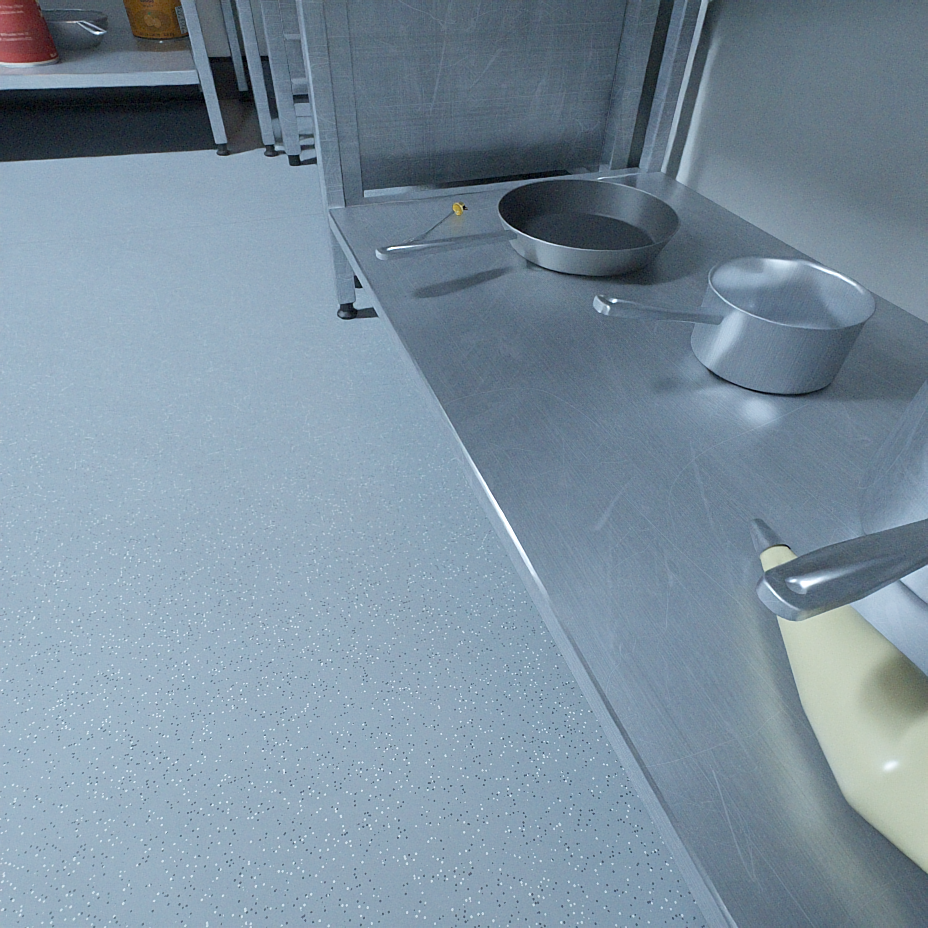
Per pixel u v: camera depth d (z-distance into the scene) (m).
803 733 0.394
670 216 0.901
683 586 0.473
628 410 0.631
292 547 0.740
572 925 0.483
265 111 1.670
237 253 1.303
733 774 0.375
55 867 0.502
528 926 0.482
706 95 1.071
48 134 1.796
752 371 0.645
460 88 1.076
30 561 0.715
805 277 0.711
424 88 1.056
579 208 0.992
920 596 0.468
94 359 1.007
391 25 0.981
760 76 0.965
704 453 0.586
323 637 0.654
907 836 0.321
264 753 0.567
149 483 0.810
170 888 0.493
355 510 0.786
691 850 0.346
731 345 0.646
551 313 0.769
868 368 0.700
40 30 1.521
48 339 1.044
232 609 0.676
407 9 0.976
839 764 0.351
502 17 1.031
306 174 1.655
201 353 1.030
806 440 0.605
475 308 0.772
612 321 0.759
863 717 0.350
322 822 0.528
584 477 0.557
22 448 0.850
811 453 0.591
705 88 1.070
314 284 1.217
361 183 1.079
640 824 0.535
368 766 0.562
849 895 0.333
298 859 0.508
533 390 0.651
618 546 0.500
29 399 0.927
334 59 0.948
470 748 0.576
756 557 0.496
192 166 1.663
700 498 0.542
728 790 0.368
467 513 0.789
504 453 0.577
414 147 1.111
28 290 1.158
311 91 0.878
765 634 0.445
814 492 0.553
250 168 1.670
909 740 0.333
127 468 0.828
